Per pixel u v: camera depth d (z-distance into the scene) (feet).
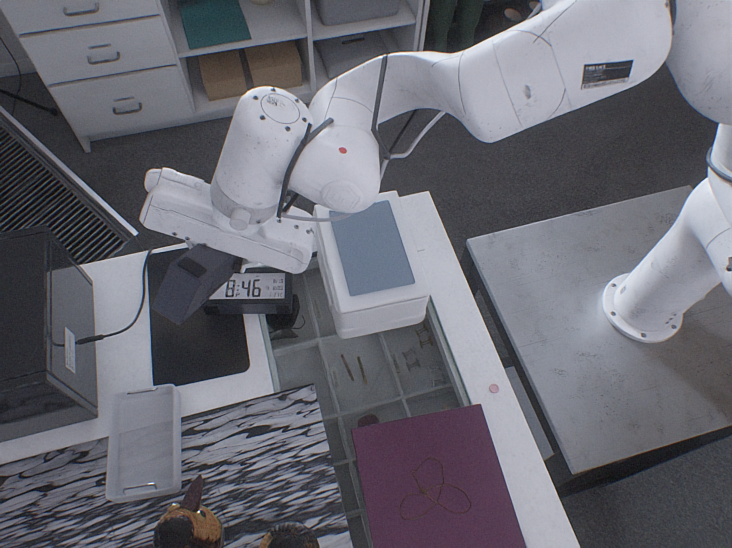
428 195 3.419
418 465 2.596
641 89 8.222
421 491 2.534
